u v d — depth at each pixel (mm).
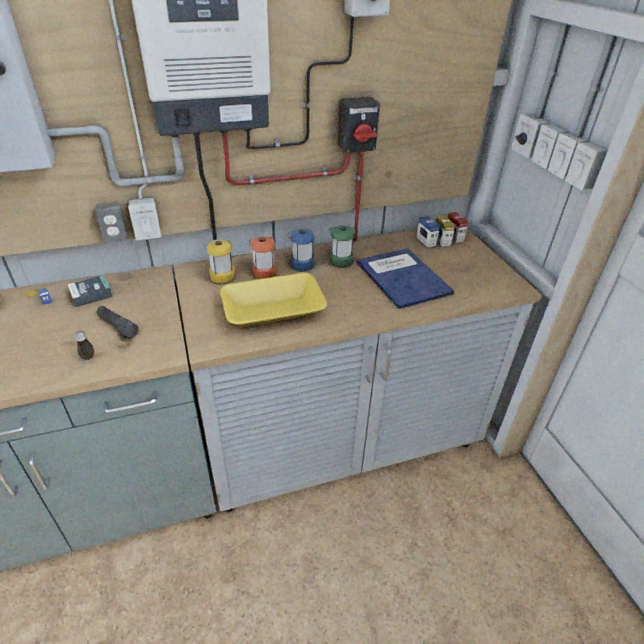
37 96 1309
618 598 1745
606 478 1766
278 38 1405
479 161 1950
